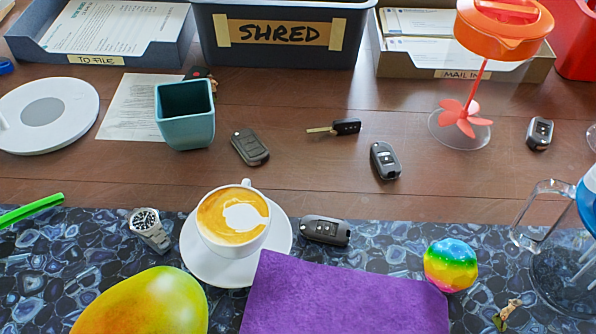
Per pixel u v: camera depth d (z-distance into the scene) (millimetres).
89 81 858
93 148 746
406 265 615
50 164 720
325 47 852
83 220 648
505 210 685
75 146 747
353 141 772
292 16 800
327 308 570
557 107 846
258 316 561
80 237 629
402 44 935
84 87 819
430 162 745
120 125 782
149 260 610
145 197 683
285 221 636
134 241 628
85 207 668
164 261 609
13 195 678
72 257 609
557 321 568
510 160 753
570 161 756
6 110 777
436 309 573
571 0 855
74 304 566
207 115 677
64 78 835
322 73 892
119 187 694
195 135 707
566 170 742
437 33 966
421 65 889
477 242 642
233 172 720
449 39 952
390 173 710
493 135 791
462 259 550
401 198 695
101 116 796
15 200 672
